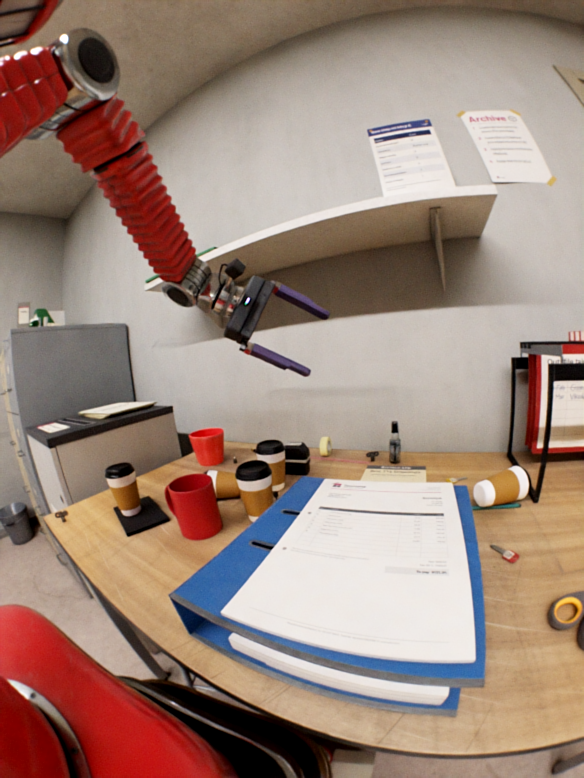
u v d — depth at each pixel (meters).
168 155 0.982
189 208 0.965
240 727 0.155
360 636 0.157
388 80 0.494
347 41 0.471
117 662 0.601
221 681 0.168
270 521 0.353
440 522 0.286
